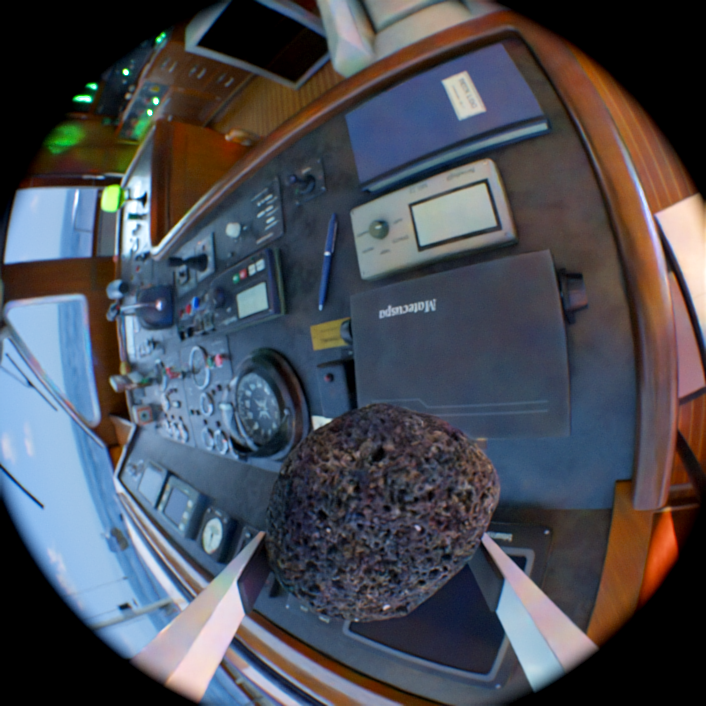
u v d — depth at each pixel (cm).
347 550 7.4
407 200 35.9
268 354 57.6
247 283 56.2
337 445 8.7
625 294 24.4
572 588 23.7
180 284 81.8
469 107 28.7
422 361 32.2
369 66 35.3
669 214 21.8
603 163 21.4
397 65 32.8
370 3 63.7
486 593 7.7
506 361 26.9
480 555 8.9
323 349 50.2
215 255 68.3
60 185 172.9
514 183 29.9
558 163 26.2
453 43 27.4
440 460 7.9
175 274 84.4
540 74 24.0
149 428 122.4
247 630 43.9
